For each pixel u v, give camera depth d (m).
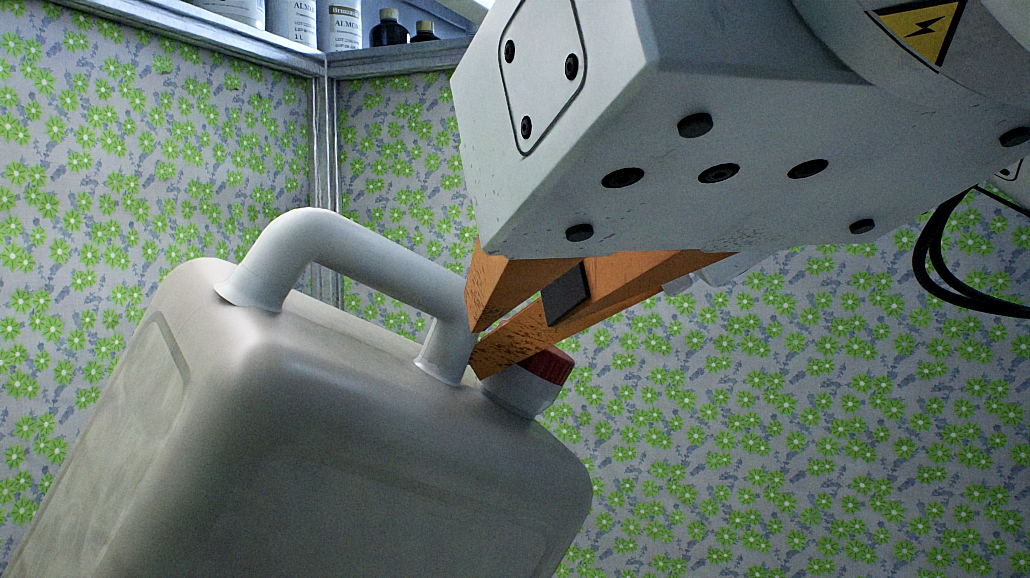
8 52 0.739
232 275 0.356
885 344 0.920
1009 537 0.886
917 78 0.148
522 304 1.065
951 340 0.898
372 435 0.331
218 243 0.976
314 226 0.355
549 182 0.170
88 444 0.380
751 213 0.206
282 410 0.310
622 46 0.143
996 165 0.206
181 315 0.357
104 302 0.831
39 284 0.766
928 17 0.127
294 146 1.104
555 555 0.399
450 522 0.362
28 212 0.756
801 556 0.959
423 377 0.392
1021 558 0.883
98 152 0.825
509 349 0.410
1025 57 0.127
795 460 0.958
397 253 0.379
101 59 0.828
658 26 0.139
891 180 0.202
